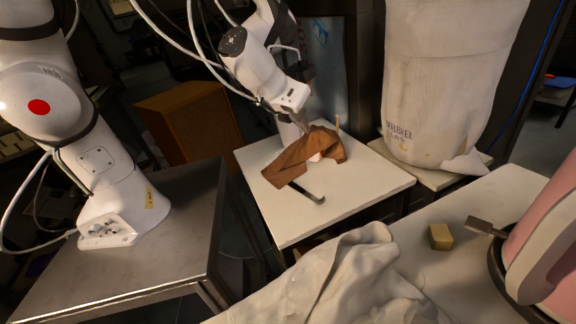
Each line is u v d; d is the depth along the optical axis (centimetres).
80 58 503.2
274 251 115.7
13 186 130.7
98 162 48.0
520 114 113.7
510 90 101.3
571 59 200.6
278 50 55.0
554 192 24.3
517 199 41.2
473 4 38.1
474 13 38.7
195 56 39.4
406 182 59.8
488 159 60.0
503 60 44.2
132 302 47.4
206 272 46.1
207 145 169.3
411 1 45.6
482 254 35.0
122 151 52.5
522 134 170.3
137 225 56.2
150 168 170.6
